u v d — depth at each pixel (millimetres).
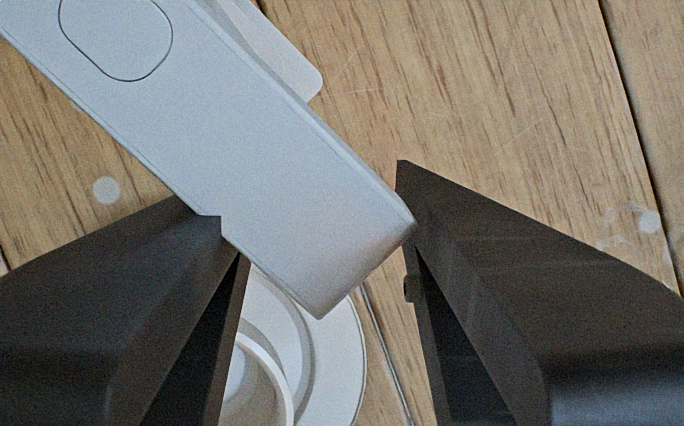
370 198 116
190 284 98
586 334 78
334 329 309
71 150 305
